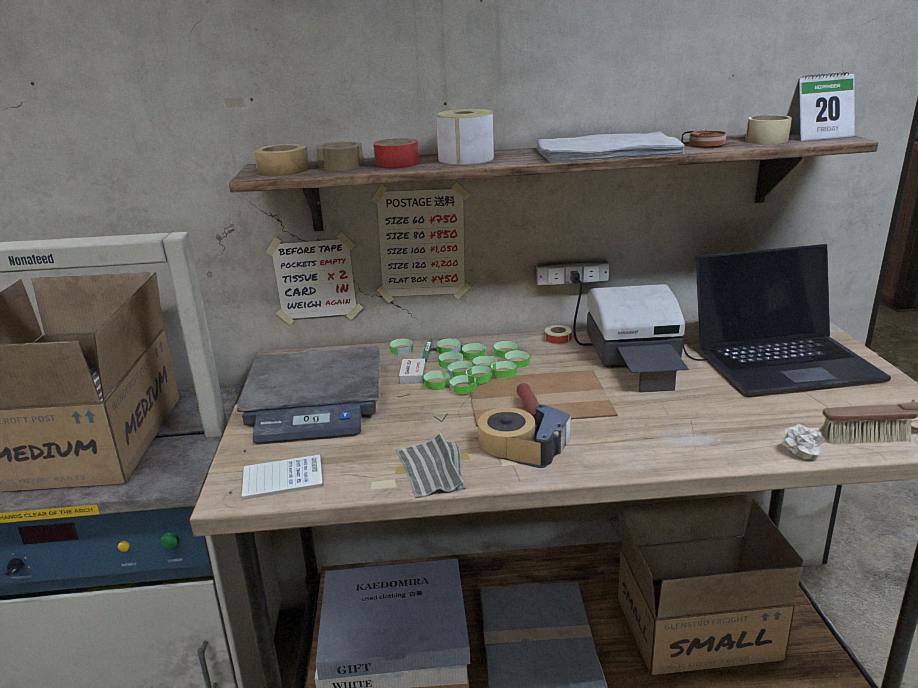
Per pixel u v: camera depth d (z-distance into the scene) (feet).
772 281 5.906
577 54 5.588
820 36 5.667
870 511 8.574
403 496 4.390
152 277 5.656
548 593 6.481
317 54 5.458
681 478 4.433
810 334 5.990
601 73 5.656
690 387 5.444
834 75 5.510
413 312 6.341
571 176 5.960
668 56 5.642
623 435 4.890
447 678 5.619
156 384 5.727
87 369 4.717
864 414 4.637
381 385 5.687
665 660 5.802
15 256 4.947
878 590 7.471
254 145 5.687
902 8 5.631
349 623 5.797
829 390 5.329
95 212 5.810
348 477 4.593
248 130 5.640
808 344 5.875
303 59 5.465
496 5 5.411
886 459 4.527
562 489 4.394
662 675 5.855
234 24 5.341
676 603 5.557
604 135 5.630
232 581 5.631
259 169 5.328
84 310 5.869
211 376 5.436
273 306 6.228
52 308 5.855
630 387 5.484
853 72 5.793
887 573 7.678
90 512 4.948
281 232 5.976
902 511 8.555
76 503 4.931
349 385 5.369
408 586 6.132
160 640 5.513
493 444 4.668
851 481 4.517
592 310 5.999
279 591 7.293
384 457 4.778
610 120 5.803
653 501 7.343
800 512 7.526
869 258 6.441
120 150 5.636
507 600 6.431
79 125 5.545
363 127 5.690
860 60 5.761
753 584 5.541
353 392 5.268
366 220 5.986
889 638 6.930
